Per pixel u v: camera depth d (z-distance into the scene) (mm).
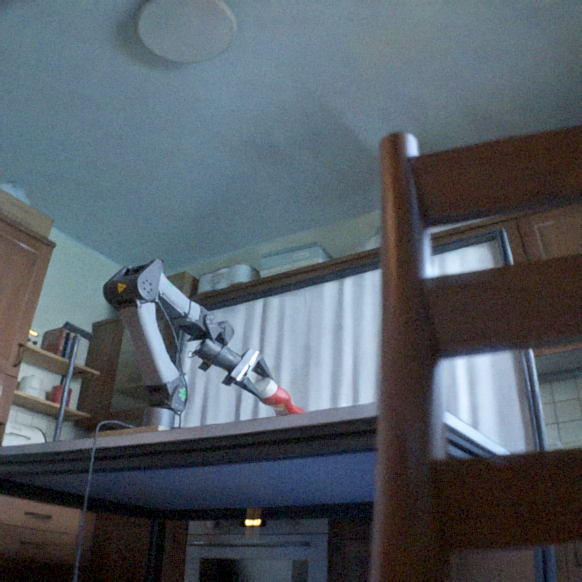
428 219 351
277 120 2739
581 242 2236
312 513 1765
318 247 3073
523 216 2440
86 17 2195
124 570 2294
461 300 296
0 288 2487
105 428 3301
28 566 2156
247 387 1450
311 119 2725
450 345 286
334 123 2743
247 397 2213
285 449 894
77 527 2422
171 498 1761
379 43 2293
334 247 3394
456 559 1678
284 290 2358
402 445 251
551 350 2096
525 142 351
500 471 231
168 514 2064
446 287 304
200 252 3851
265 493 1572
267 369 1470
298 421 895
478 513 225
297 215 3443
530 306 280
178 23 2178
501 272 296
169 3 2089
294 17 2193
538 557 1355
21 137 2863
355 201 3299
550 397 2312
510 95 2504
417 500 232
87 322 3651
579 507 210
